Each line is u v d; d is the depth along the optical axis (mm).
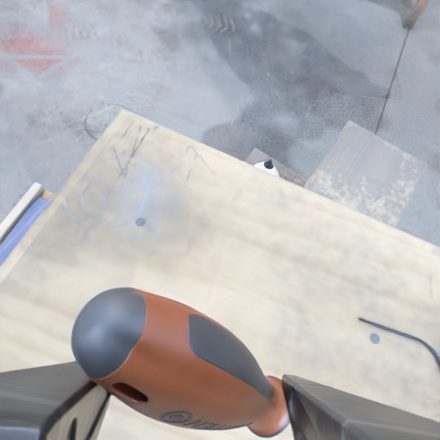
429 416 275
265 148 1361
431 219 1310
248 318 290
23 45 1443
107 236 306
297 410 97
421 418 76
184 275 299
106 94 1386
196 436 252
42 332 269
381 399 276
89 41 1491
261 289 302
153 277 296
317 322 295
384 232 337
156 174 337
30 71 1392
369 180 732
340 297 306
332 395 89
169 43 1537
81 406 68
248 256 313
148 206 322
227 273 304
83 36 1499
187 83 1454
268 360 279
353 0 1803
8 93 1338
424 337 300
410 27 1742
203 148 355
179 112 1388
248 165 352
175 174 339
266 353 281
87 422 74
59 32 1494
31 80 1374
